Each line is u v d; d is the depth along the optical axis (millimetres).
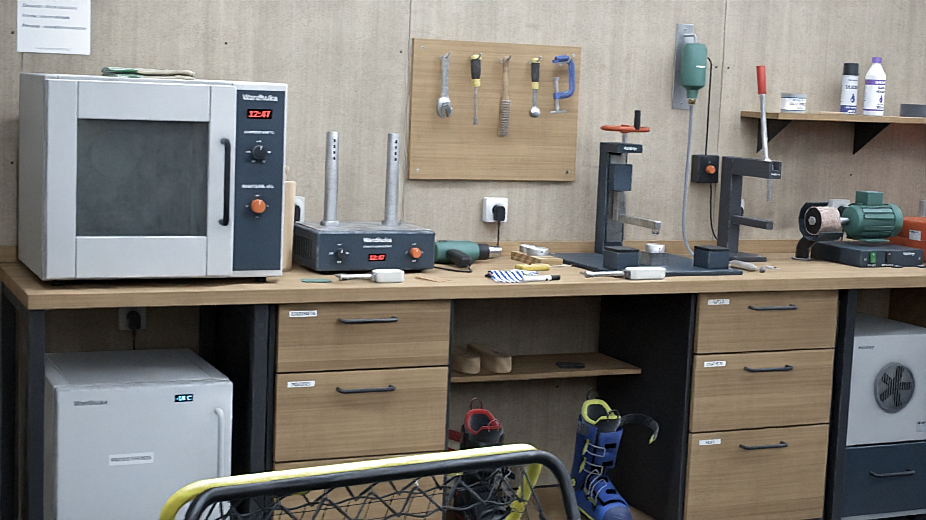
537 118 5023
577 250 5153
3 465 4399
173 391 4013
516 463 2981
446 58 4831
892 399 5123
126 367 4205
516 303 5098
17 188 4372
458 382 4676
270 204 4120
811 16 5454
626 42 5150
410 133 4842
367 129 4798
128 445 3980
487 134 4954
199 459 4066
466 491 4665
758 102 5405
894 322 5377
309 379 4159
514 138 4997
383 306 4224
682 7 5225
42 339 3843
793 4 5415
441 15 4855
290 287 4101
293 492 2725
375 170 4827
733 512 4818
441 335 4310
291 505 4183
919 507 5218
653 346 4881
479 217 5001
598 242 5088
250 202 4096
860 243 5358
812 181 5547
